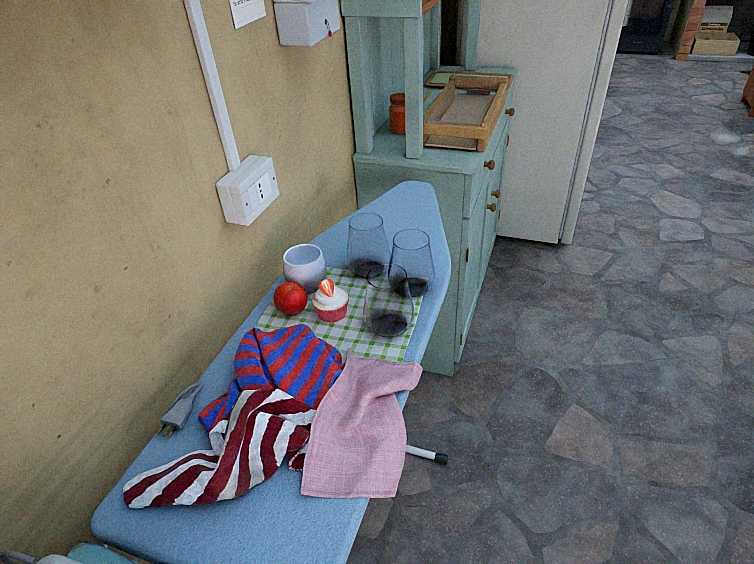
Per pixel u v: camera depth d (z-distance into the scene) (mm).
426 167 1371
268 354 797
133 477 701
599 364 1909
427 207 1226
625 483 1541
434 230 1146
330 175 1321
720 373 1846
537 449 1646
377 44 1434
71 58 580
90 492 721
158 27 693
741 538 1398
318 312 915
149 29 679
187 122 779
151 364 796
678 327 2037
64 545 693
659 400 1768
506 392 1832
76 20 578
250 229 1001
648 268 2341
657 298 2180
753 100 3579
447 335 1767
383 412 755
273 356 797
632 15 4867
